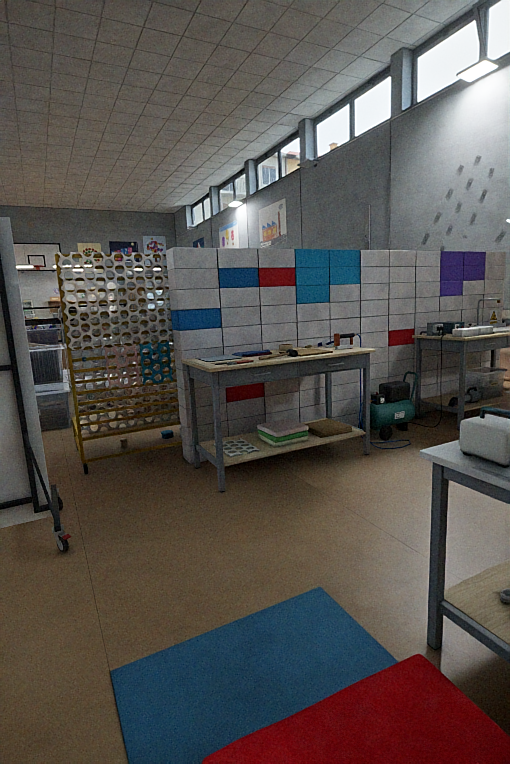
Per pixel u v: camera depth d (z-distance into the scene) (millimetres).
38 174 12838
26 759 1249
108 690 1465
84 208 17390
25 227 16653
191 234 17480
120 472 3428
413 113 7153
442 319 4626
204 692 1435
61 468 3578
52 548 2369
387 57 7466
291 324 3774
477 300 4837
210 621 1764
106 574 2112
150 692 1445
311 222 10087
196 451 3405
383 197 7986
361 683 1170
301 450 3728
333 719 1075
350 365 3325
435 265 4460
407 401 4044
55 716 1379
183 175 13668
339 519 2531
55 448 4113
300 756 990
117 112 9057
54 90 8022
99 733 1317
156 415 3703
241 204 13148
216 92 8413
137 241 18605
